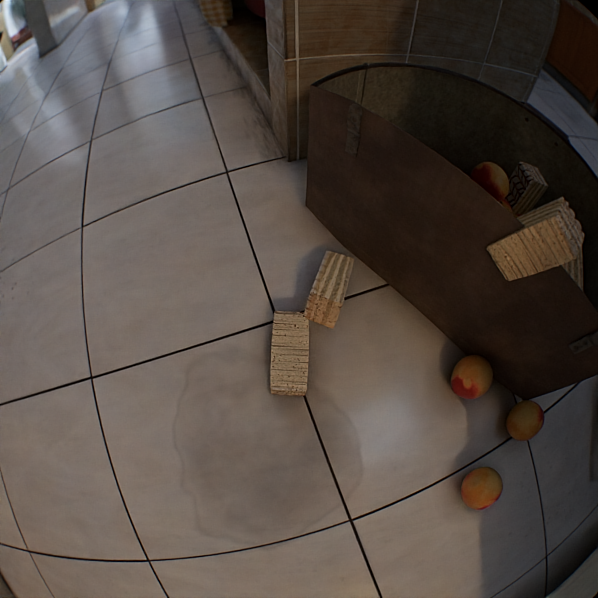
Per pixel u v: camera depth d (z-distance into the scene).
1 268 0.572
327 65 0.439
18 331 0.514
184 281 0.544
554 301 0.277
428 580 0.351
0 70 1.469
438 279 0.425
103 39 1.114
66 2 1.155
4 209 0.645
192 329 0.514
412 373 0.484
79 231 0.593
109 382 0.482
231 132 0.678
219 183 0.620
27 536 0.354
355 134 0.346
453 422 0.453
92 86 0.853
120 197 0.620
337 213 0.501
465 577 0.344
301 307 0.525
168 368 0.492
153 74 0.829
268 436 0.455
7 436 0.433
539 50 0.394
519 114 0.377
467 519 0.390
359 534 0.396
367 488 0.423
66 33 1.367
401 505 0.410
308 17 0.343
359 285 0.537
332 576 0.368
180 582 0.359
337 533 0.397
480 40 0.397
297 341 0.460
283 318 0.473
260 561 0.381
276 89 0.518
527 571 0.321
